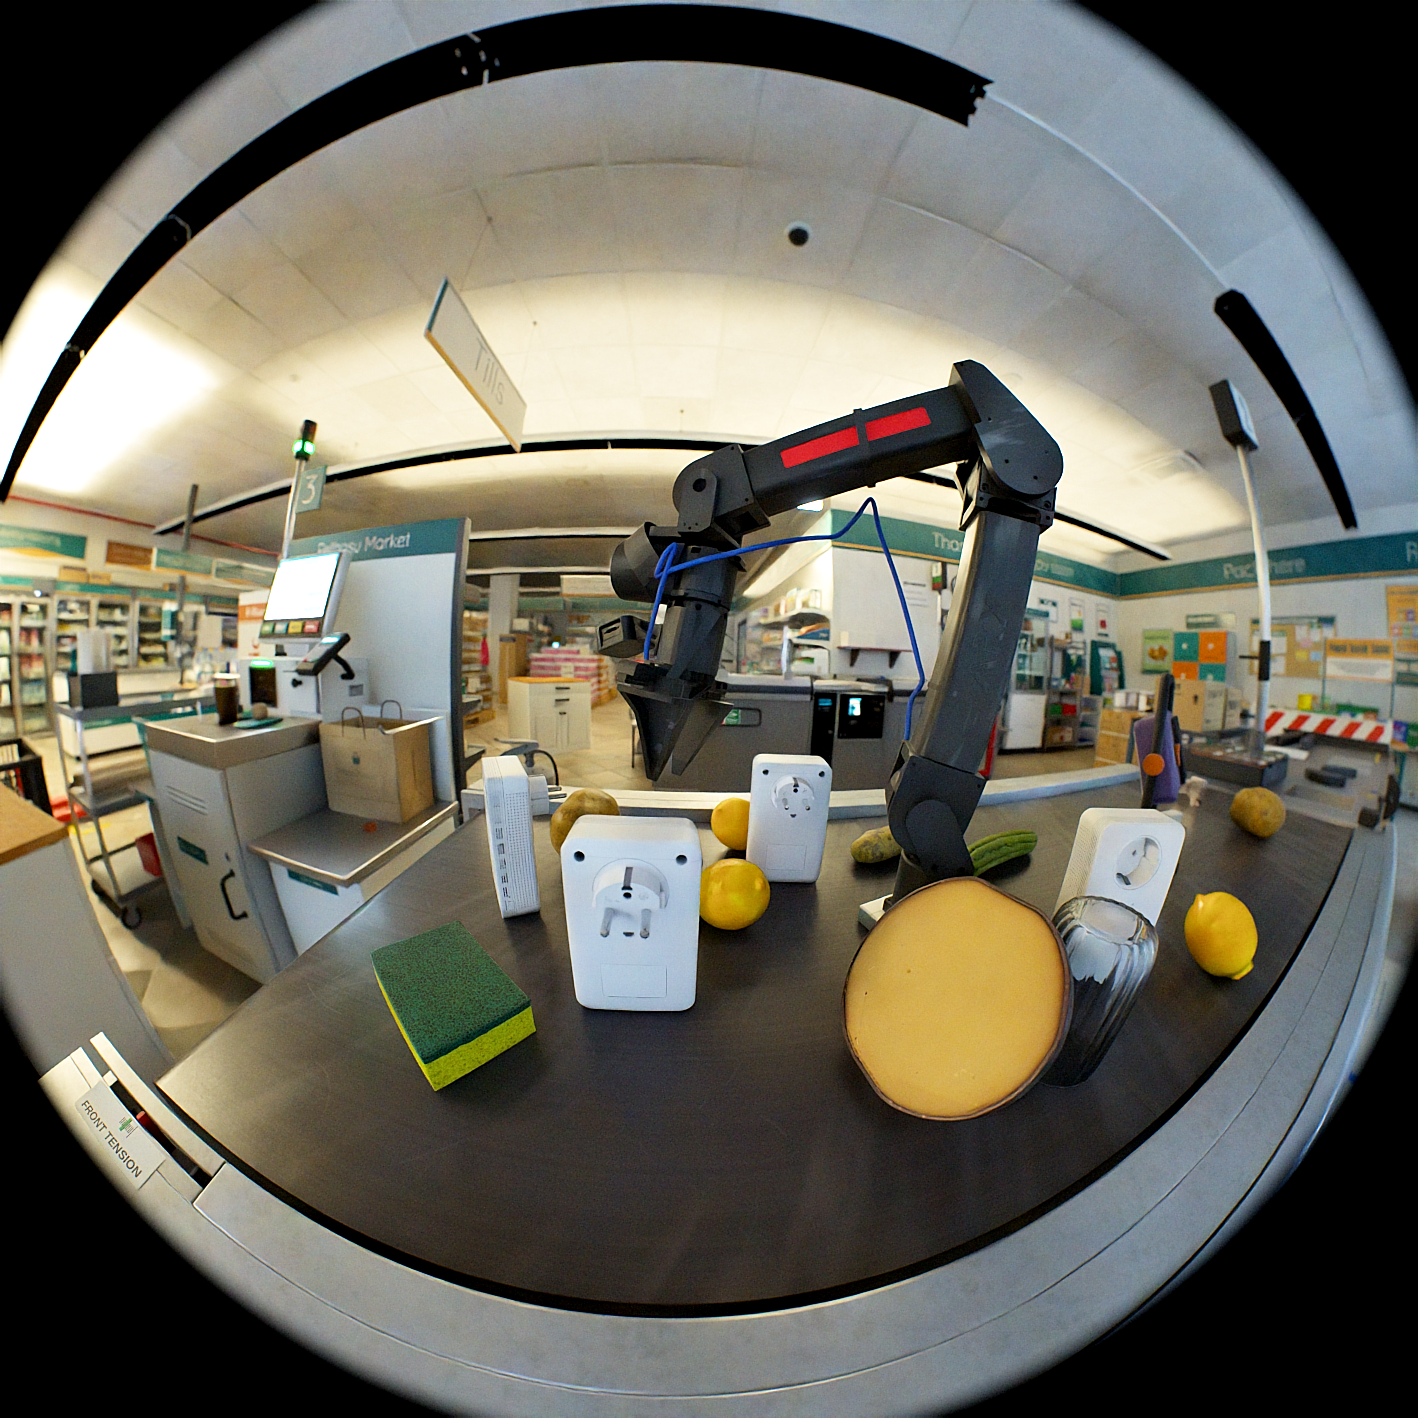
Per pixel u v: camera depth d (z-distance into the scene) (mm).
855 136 639
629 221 1135
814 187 910
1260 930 108
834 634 4169
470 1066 134
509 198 917
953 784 231
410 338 1647
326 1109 81
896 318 1598
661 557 314
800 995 214
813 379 2304
